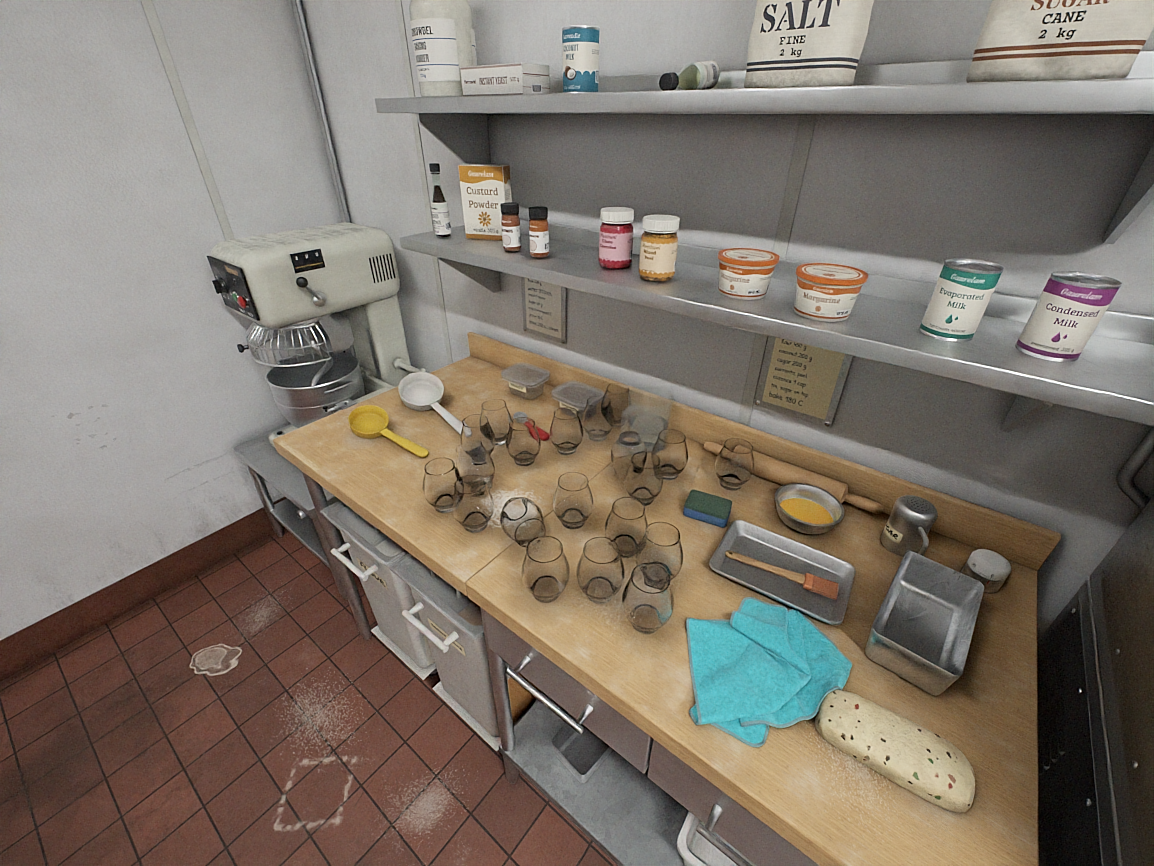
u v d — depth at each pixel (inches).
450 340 77.86
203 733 61.83
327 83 70.40
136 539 74.66
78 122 56.47
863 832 24.55
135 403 69.11
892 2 31.97
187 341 71.50
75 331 61.95
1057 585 39.92
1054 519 38.18
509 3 48.31
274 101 70.26
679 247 47.23
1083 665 32.56
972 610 33.26
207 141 65.94
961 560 39.59
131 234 63.07
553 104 38.03
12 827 53.64
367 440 53.97
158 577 78.69
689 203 45.52
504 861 51.29
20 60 51.91
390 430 55.69
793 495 44.69
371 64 63.42
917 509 38.09
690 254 46.84
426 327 80.50
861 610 35.57
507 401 61.38
